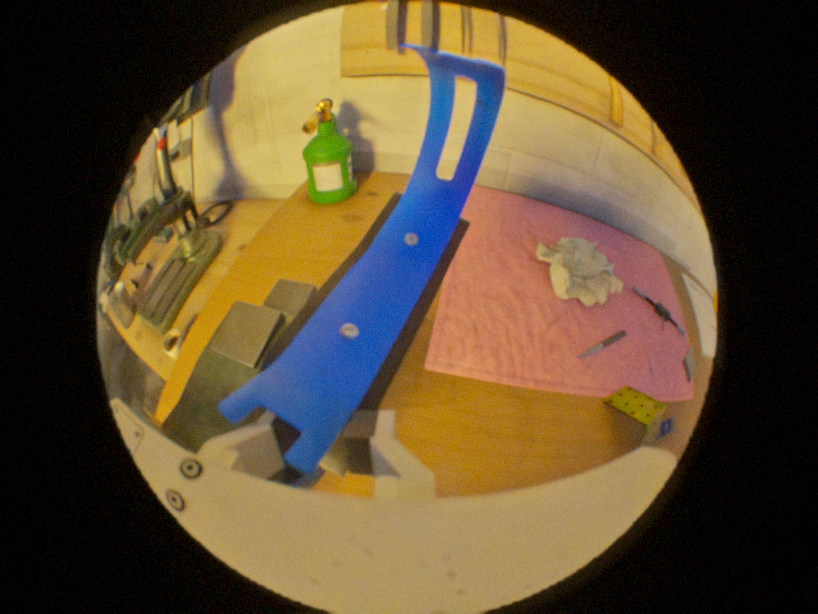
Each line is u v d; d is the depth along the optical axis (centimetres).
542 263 44.8
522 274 43.1
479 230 49.3
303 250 45.9
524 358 34.4
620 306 39.8
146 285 55.4
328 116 42.6
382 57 36.4
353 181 54.4
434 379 33.0
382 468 7.3
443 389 32.2
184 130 52.6
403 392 32.0
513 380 32.6
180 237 53.1
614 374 32.3
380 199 55.0
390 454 7.0
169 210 39.9
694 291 42.9
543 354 34.6
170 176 39.2
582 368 33.2
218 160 65.5
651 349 34.3
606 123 33.4
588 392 31.0
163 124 23.5
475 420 29.9
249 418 17.3
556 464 26.0
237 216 70.9
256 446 7.3
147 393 108.8
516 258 45.2
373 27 29.0
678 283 45.5
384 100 48.5
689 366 30.2
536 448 27.5
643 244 52.7
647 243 53.6
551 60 26.7
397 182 59.4
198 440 14.5
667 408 27.3
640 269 46.3
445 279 42.0
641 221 50.7
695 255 44.2
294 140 59.5
